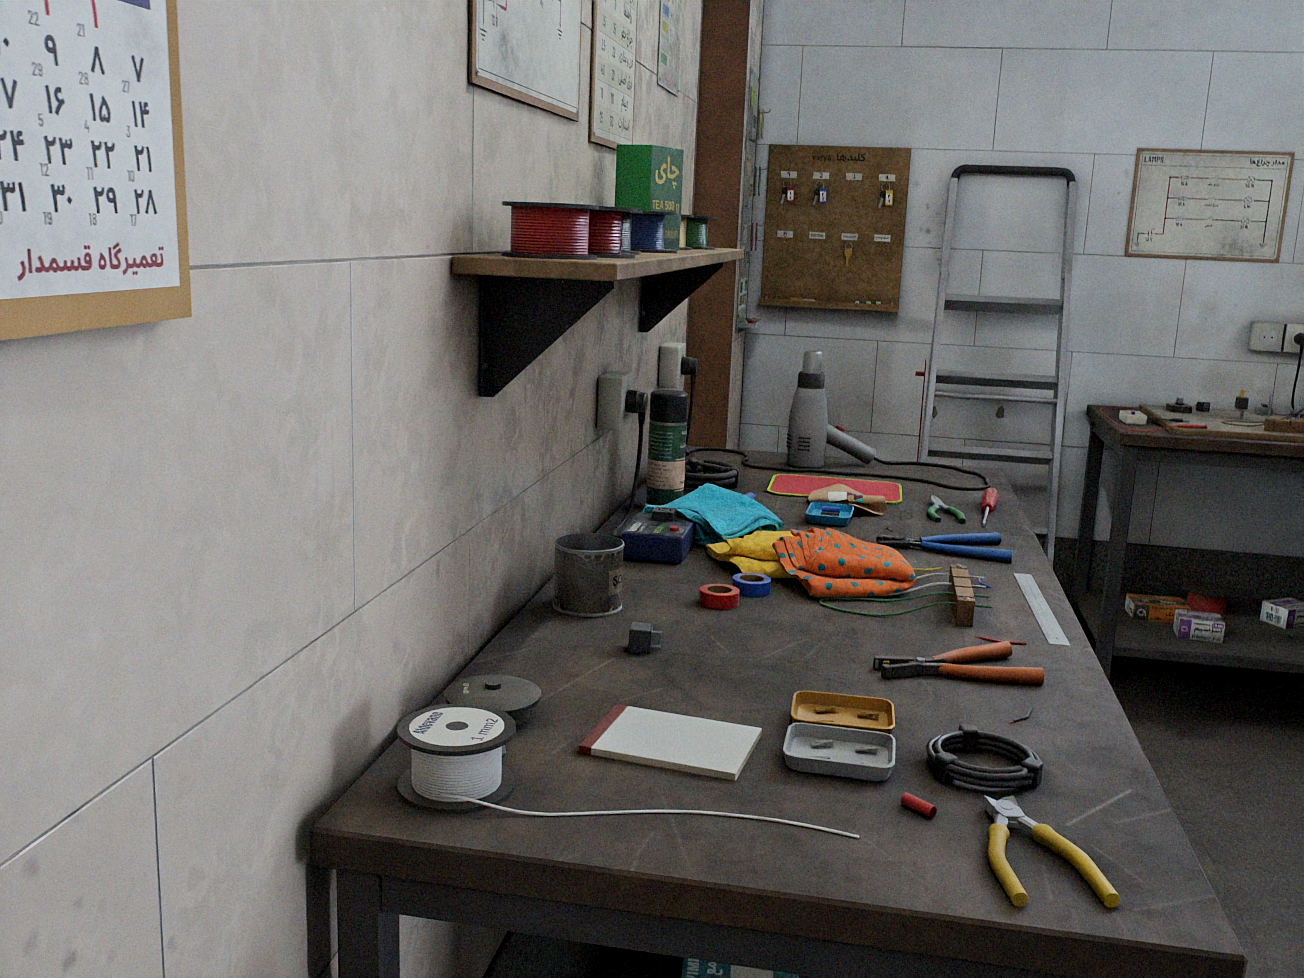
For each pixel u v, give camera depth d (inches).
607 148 72.07
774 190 150.68
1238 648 132.82
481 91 49.35
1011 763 44.16
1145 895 35.56
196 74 29.17
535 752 43.50
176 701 30.48
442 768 38.97
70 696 26.30
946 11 143.32
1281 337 141.93
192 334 29.90
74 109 23.94
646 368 90.07
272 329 33.85
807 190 149.92
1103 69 141.31
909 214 148.77
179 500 29.91
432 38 43.75
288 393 35.07
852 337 153.09
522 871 36.38
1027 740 46.25
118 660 27.93
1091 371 148.36
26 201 22.78
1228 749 129.14
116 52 25.11
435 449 47.38
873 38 145.49
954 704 49.52
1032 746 45.72
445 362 47.72
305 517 36.77
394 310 42.29
